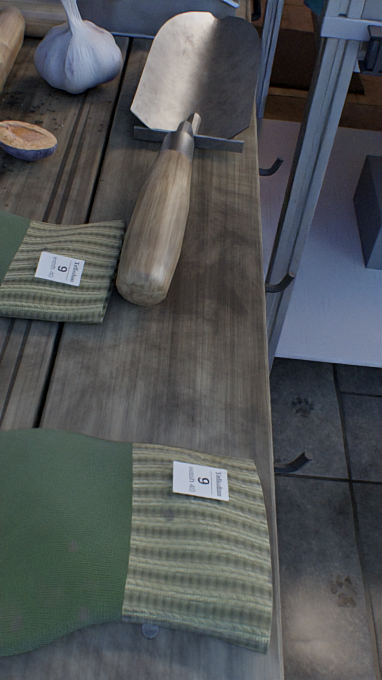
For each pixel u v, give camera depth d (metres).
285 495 1.285
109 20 0.570
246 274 0.380
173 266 0.345
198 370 0.328
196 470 0.265
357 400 1.463
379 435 1.403
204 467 0.268
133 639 0.239
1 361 0.321
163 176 0.369
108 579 0.236
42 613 0.229
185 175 0.378
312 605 1.143
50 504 0.247
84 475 0.262
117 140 0.465
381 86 2.524
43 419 0.300
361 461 1.354
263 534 0.252
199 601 0.235
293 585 1.165
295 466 0.373
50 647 0.234
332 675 1.068
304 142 0.868
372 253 1.379
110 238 0.362
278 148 1.712
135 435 0.298
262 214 1.511
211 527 0.248
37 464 0.261
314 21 0.870
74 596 0.231
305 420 1.413
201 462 0.274
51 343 0.333
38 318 0.333
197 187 0.434
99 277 0.344
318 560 1.200
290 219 0.958
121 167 0.443
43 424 0.298
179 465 0.265
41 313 0.332
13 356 0.323
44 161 0.440
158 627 0.242
